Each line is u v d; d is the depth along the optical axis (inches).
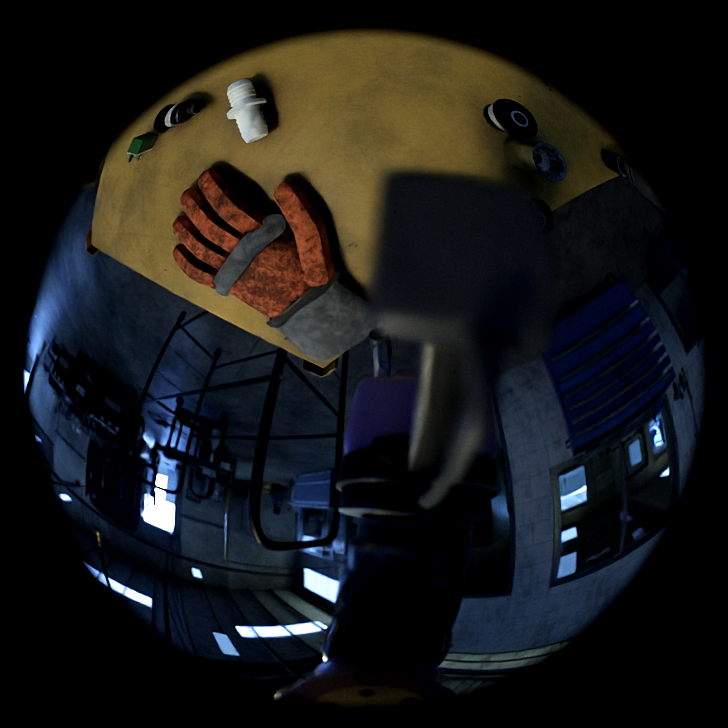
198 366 77.90
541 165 3.18
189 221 5.45
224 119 2.58
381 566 2.31
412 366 76.65
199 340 65.46
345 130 4.02
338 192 5.91
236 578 305.20
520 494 55.34
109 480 106.28
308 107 3.10
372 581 2.22
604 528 64.11
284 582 374.75
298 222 5.93
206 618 108.18
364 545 2.55
